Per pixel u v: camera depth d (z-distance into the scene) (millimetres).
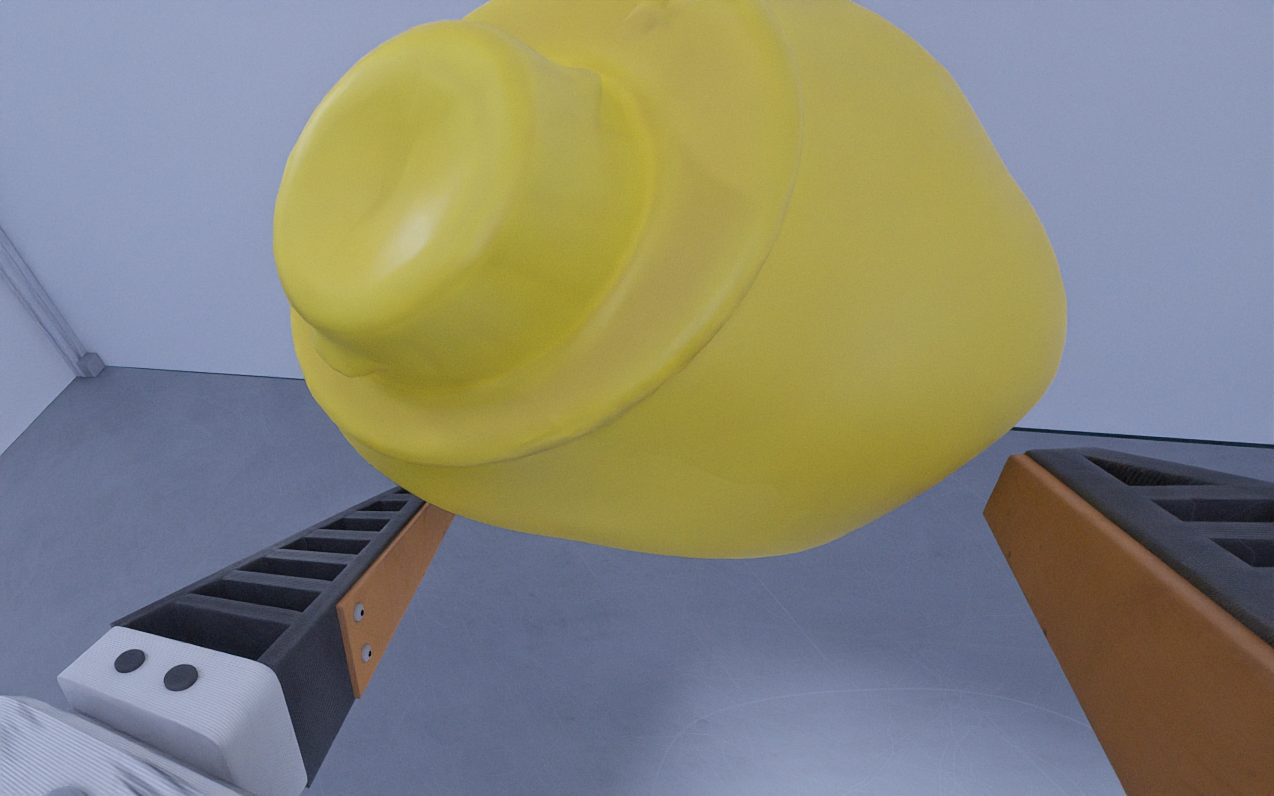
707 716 225
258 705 58
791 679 219
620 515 63
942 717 193
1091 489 51
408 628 316
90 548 535
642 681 244
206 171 398
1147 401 201
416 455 55
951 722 191
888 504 60
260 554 89
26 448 769
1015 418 54
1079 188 176
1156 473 51
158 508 516
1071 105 166
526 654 275
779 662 224
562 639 271
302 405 496
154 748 63
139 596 455
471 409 50
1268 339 175
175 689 61
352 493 400
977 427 52
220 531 451
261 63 312
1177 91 154
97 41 371
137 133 412
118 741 51
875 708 202
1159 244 174
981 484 224
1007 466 61
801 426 52
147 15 333
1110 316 191
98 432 680
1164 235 173
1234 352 181
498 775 251
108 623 455
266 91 322
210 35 318
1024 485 58
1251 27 141
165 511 507
